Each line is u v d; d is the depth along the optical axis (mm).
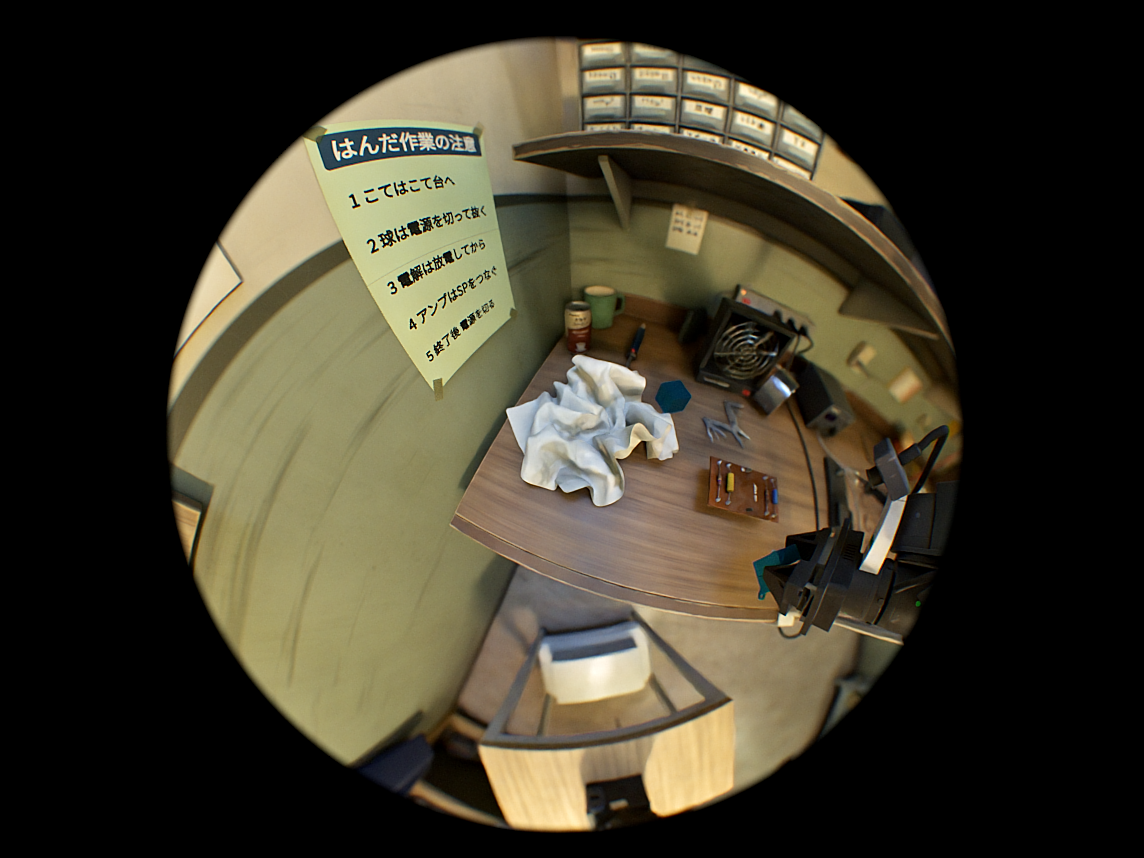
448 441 280
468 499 274
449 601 353
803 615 71
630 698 467
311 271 56
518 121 94
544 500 271
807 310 258
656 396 346
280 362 61
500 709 194
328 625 90
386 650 166
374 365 143
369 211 67
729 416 318
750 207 173
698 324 397
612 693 374
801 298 249
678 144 65
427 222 118
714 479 226
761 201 114
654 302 453
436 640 308
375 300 117
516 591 785
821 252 143
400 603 212
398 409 185
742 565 197
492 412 372
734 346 295
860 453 240
